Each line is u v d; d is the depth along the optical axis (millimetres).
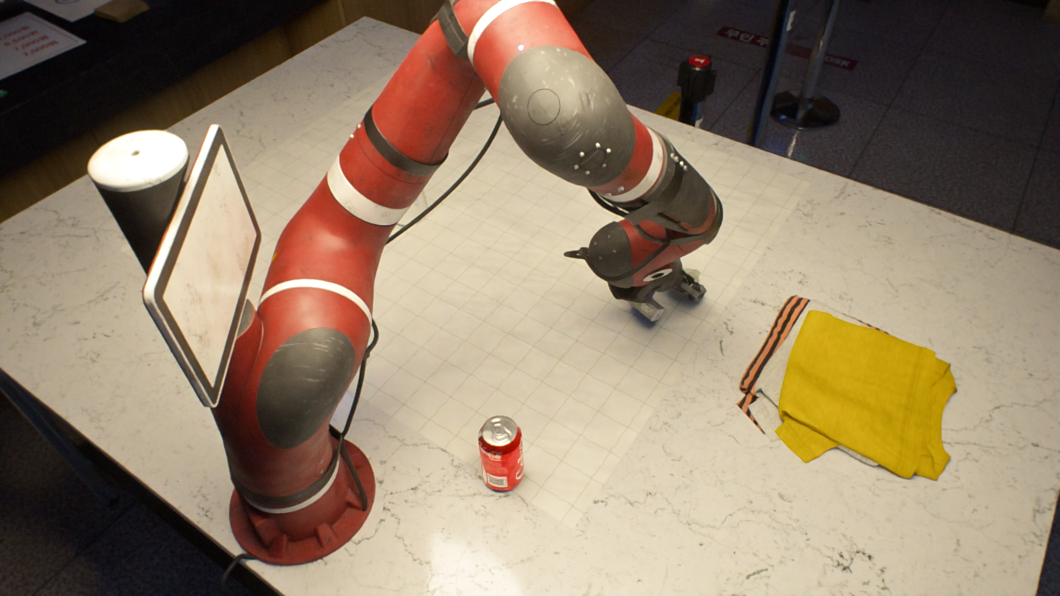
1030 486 1091
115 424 1192
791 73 3540
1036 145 3115
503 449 1017
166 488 1112
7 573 1919
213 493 1105
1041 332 1292
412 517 1074
